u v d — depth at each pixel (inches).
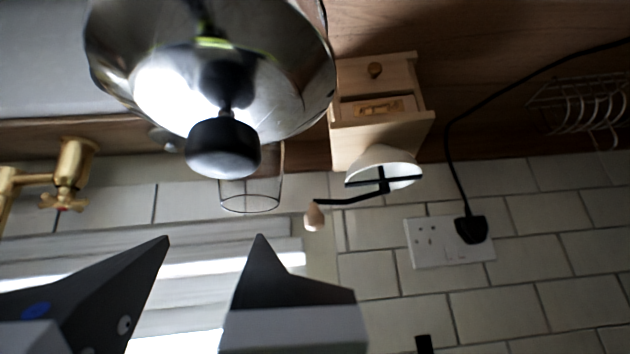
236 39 3.58
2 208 16.10
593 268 18.64
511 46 14.22
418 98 13.00
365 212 19.24
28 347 2.48
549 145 21.75
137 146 19.26
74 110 15.90
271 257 4.29
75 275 3.60
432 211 19.54
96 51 3.80
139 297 4.20
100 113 16.35
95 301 3.27
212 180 19.50
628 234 19.69
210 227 18.04
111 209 18.36
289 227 18.41
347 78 13.28
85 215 18.12
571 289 18.06
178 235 17.74
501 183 20.69
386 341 16.35
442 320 16.94
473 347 16.49
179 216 18.43
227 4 3.35
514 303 17.53
